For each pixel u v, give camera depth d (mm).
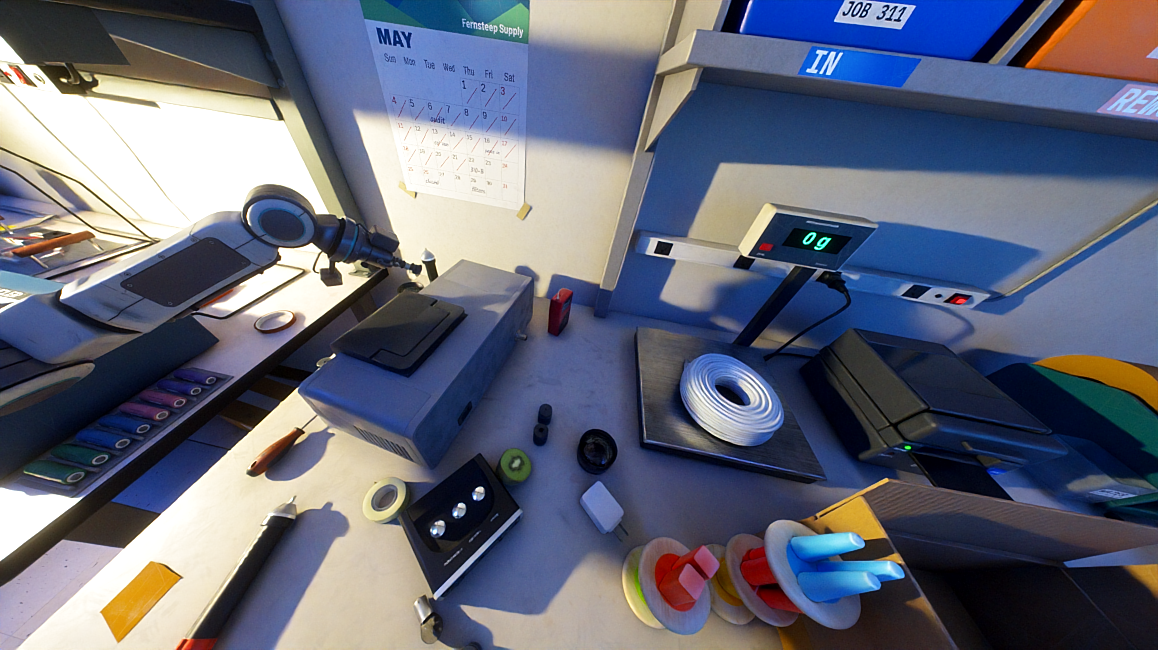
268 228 323
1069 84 196
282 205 322
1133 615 266
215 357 541
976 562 338
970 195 485
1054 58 202
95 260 720
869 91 244
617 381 596
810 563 259
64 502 358
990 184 471
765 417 444
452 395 398
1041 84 198
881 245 564
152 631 289
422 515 354
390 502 394
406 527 343
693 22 292
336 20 478
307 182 698
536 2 422
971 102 223
